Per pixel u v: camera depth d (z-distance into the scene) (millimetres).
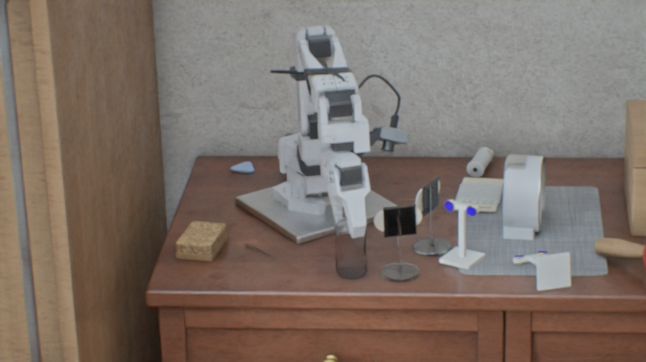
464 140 2804
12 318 2315
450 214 2622
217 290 2428
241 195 2674
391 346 2458
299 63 2528
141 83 2676
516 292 2399
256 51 2775
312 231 2558
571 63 2745
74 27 2248
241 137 2830
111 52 2465
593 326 2415
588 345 2435
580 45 2733
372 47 2759
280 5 2745
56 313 2308
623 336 2426
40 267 2285
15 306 2308
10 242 2275
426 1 2725
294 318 2444
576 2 2709
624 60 2737
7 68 2118
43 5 2111
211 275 2467
